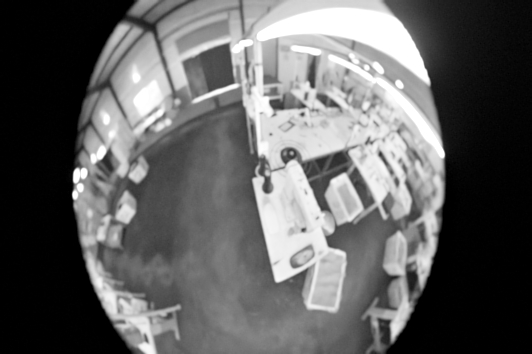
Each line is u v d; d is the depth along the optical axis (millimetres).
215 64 4667
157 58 2745
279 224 1006
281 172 1311
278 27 219
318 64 3694
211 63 4522
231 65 5011
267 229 992
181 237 1670
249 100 2577
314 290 920
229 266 1449
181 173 2518
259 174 941
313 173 2207
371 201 1661
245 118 3539
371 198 1696
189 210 1964
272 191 850
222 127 3391
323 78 4150
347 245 1372
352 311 755
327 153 1461
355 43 3697
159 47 2392
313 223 613
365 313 605
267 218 1033
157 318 605
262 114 822
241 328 939
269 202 1130
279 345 757
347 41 3975
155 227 1737
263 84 3527
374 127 1959
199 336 775
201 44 3565
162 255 1438
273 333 880
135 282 924
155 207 2013
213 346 717
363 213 1376
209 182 2288
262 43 4109
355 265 1153
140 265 1193
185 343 624
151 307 766
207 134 3292
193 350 586
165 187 2323
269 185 794
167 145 3428
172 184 2353
